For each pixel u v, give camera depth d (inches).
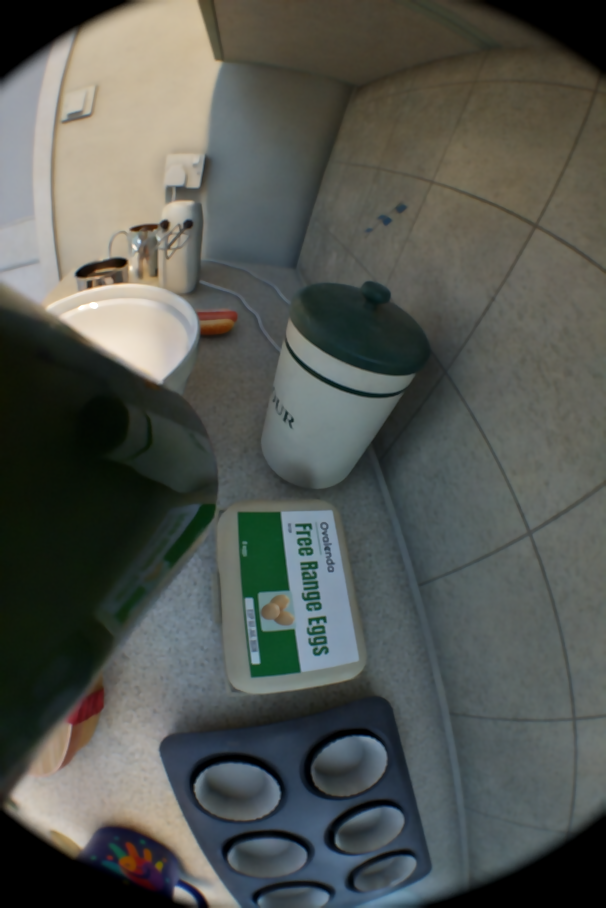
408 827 3.20
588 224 3.25
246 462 12.34
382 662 8.59
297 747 5.46
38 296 29.07
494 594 6.89
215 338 16.78
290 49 5.90
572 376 4.88
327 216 18.90
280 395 9.70
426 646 9.17
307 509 8.72
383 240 12.20
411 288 10.72
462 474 8.72
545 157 3.34
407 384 8.54
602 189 2.35
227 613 6.68
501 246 6.14
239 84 10.72
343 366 7.42
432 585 9.69
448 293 8.75
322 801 4.15
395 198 10.63
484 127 4.59
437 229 8.58
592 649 3.34
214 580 7.81
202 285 20.66
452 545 8.95
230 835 2.63
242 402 14.25
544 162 3.47
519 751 3.69
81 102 6.39
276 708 6.91
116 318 11.60
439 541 9.60
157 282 19.79
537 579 5.57
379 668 8.43
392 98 8.16
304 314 7.37
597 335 4.02
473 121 4.83
